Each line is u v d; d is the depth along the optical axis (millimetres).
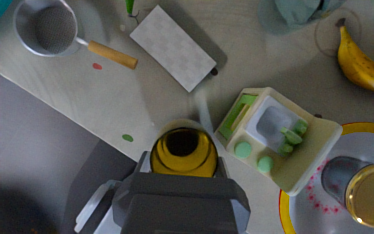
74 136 1102
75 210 978
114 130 313
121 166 965
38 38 289
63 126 1092
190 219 157
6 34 287
